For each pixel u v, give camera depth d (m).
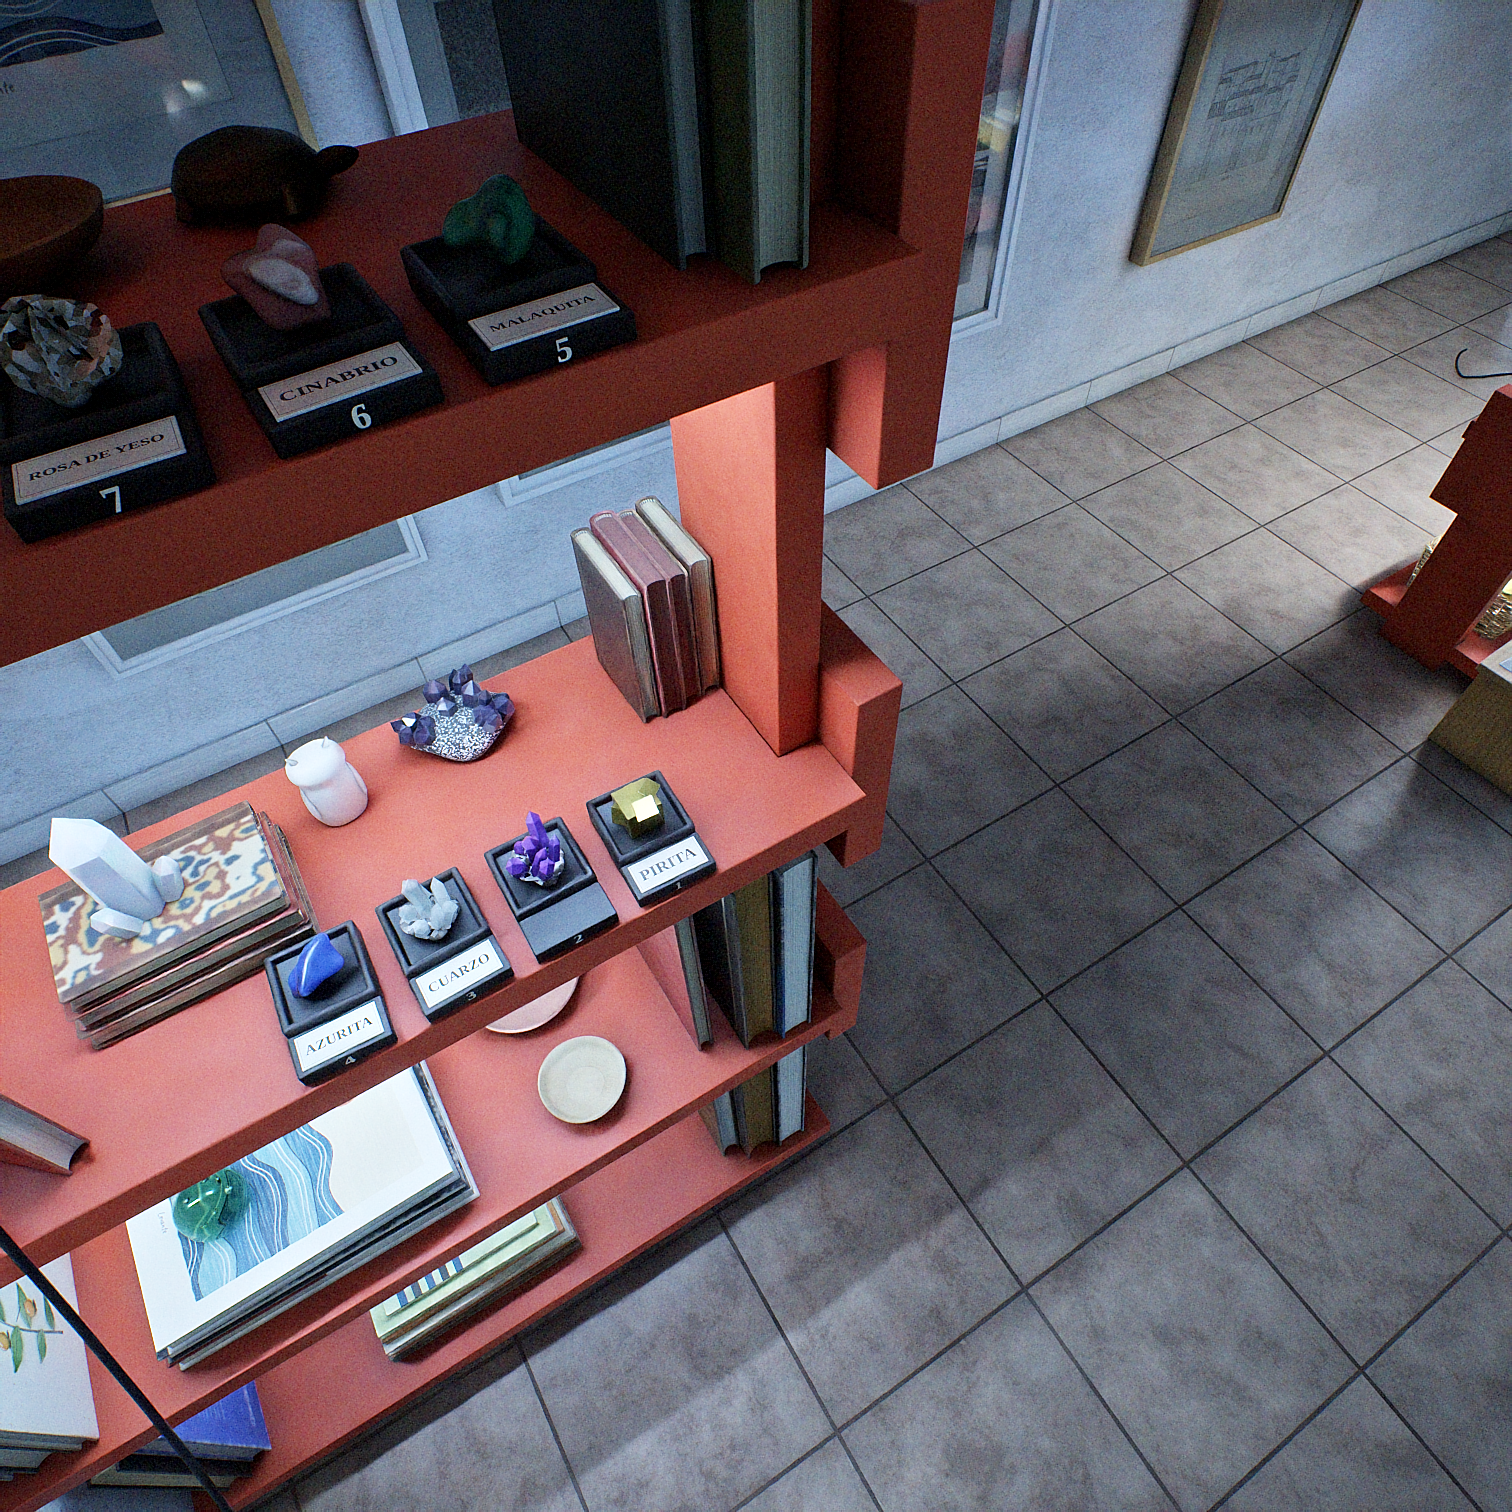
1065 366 2.687
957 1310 1.421
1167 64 2.154
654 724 0.860
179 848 0.720
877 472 0.578
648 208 0.447
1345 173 2.764
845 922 1.128
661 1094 1.102
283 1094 0.664
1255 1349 1.378
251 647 1.931
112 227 0.499
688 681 0.861
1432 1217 1.477
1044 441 2.740
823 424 0.599
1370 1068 1.623
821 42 0.436
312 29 1.323
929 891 1.857
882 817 0.906
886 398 0.539
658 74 0.387
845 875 1.883
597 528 0.783
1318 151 2.634
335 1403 1.296
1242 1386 1.351
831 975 1.141
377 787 0.825
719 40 0.377
